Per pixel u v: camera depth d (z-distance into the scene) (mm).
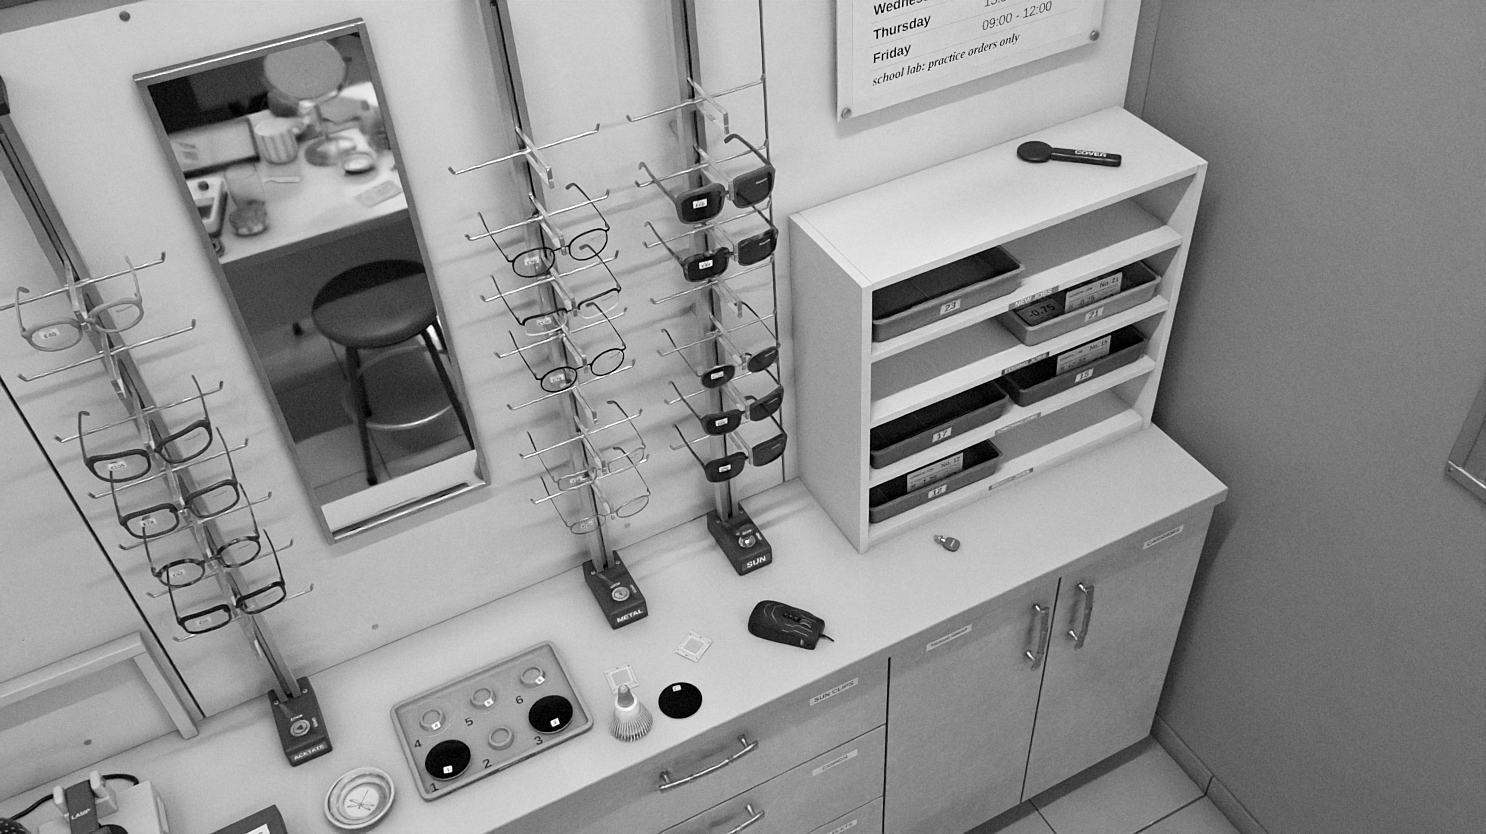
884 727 2104
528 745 1828
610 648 1953
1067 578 2087
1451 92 1570
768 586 2025
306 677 1894
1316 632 2164
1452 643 1894
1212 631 2437
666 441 1997
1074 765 2564
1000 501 2132
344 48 1380
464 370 1732
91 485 1574
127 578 1682
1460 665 1895
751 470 2133
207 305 1501
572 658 1943
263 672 1897
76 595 1661
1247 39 1834
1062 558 2034
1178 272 2002
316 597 1856
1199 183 1892
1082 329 2005
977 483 2125
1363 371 1861
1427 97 1603
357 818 1751
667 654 1938
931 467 2056
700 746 1880
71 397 1492
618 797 1861
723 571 2054
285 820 1766
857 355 1789
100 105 1313
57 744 1797
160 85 1315
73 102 1299
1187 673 2567
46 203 1283
